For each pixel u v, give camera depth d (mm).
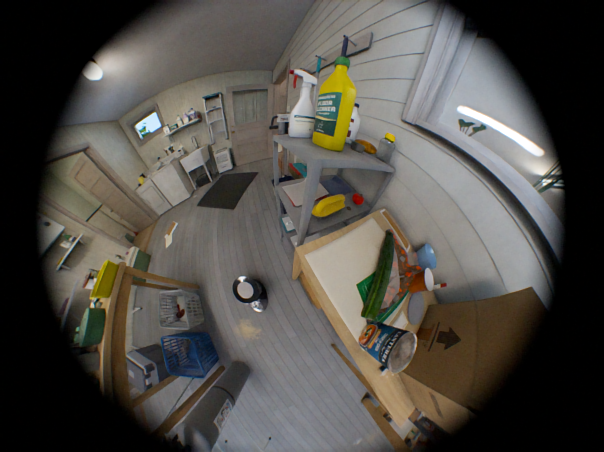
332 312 175
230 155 1791
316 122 184
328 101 115
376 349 56
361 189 549
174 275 528
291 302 728
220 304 570
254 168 1991
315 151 188
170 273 512
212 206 1252
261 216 1248
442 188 119
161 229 802
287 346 429
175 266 600
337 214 451
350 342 112
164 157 666
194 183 1507
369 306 142
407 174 250
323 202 374
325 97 112
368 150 301
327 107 128
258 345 393
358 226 334
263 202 1388
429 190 175
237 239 1034
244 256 936
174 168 749
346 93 84
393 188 347
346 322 153
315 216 434
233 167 2074
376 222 354
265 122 1502
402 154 232
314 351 398
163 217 962
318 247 281
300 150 188
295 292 791
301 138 285
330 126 160
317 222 417
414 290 144
